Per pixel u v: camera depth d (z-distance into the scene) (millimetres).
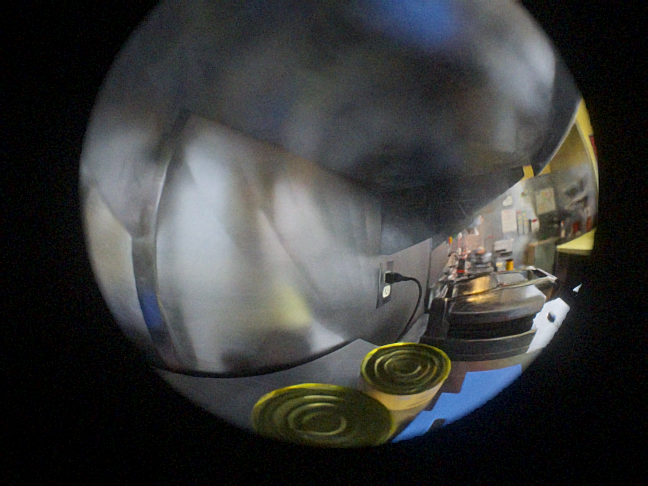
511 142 116
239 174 158
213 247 123
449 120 121
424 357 105
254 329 124
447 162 198
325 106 127
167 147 92
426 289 580
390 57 76
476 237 2222
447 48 57
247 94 108
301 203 213
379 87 103
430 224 270
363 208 310
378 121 141
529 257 1170
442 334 229
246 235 153
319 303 200
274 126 155
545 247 830
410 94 104
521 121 80
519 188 1698
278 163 197
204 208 124
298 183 215
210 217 127
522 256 1342
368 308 276
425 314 506
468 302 240
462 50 53
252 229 159
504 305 146
